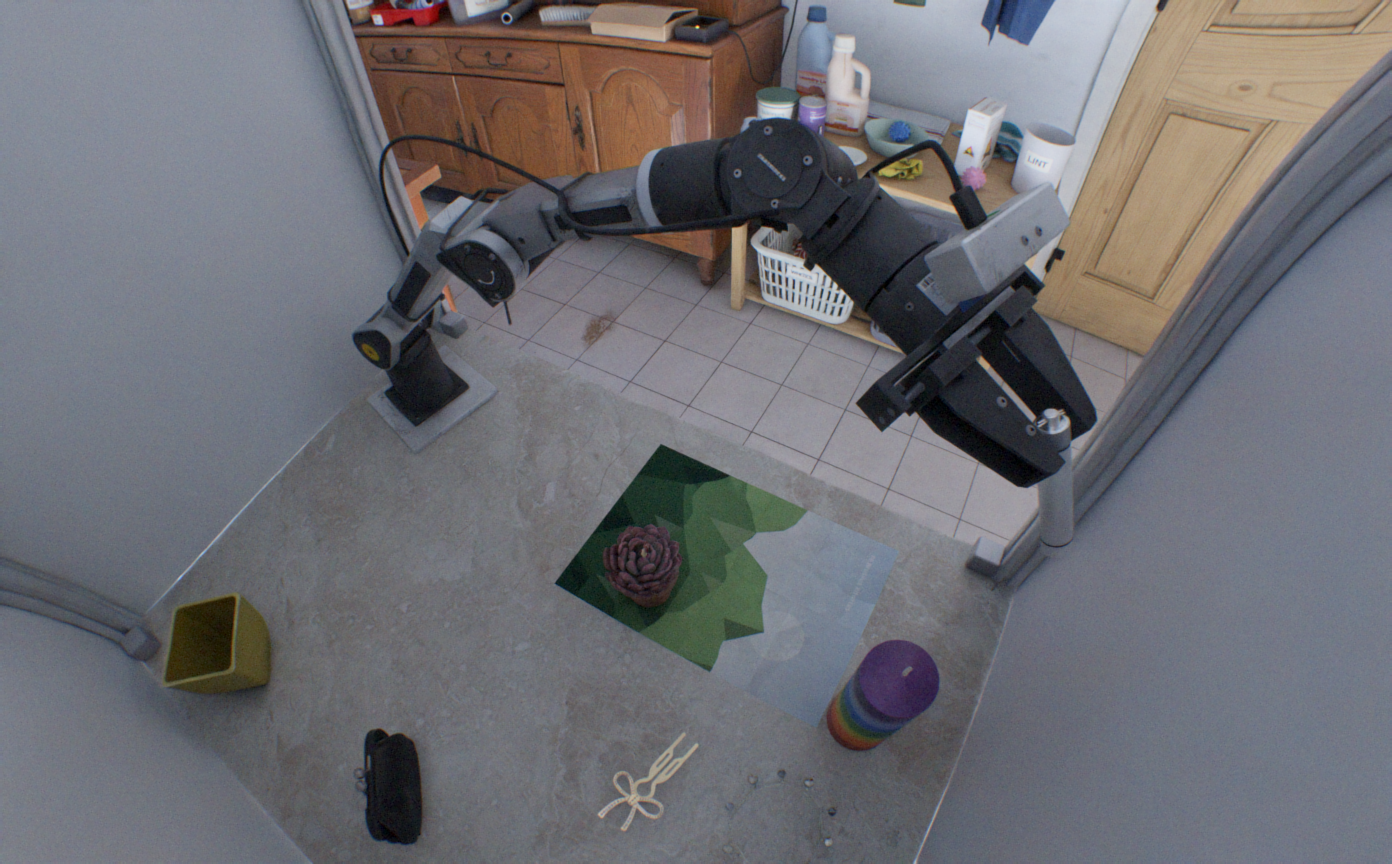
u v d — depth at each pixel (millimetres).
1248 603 205
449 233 475
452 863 460
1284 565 193
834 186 312
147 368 526
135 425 533
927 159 1522
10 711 353
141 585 592
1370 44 1097
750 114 1797
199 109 473
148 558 591
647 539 572
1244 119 1253
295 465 740
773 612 602
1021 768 353
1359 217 232
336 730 532
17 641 425
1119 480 421
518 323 2065
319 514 692
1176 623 253
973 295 248
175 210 493
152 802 364
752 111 1800
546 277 2215
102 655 505
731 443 733
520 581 633
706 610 606
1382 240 214
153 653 574
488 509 690
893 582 614
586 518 678
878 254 309
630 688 561
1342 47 1112
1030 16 1327
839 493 684
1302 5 1099
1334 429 196
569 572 638
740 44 1547
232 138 512
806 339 1956
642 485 701
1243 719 181
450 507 693
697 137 1652
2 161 384
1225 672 200
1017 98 1528
